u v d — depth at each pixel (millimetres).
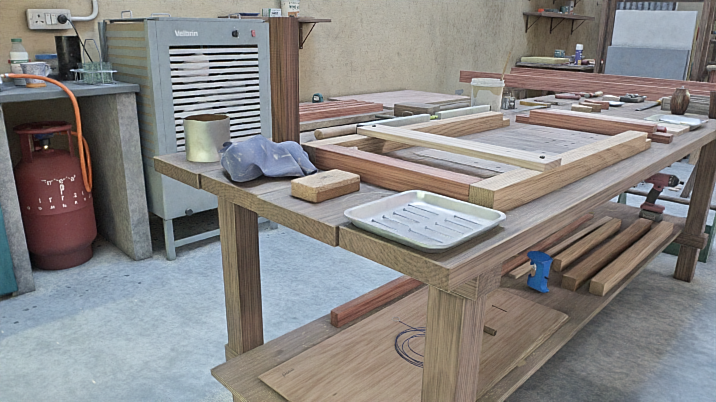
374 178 963
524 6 5325
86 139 2528
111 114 2227
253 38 2444
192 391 1529
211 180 1002
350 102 3211
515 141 1371
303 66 3470
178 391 1527
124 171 2253
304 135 1413
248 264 1270
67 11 2351
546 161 911
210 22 2271
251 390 1178
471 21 4717
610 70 4787
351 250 753
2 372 1579
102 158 2418
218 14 2949
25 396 1478
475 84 1828
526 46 5535
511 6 5146
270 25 1095
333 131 1370
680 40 4373
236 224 1218
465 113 1590
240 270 1256
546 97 2406
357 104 3140
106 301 2025
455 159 1161
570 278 1659
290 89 1126
